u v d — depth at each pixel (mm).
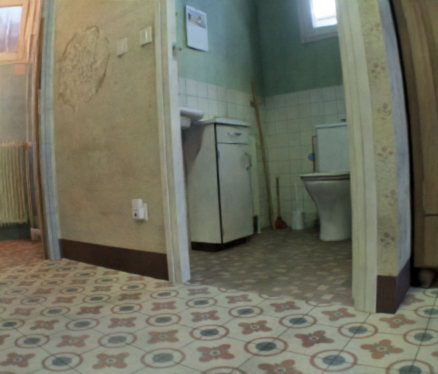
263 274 1724
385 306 1120
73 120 2078
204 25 2486
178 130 1659
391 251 1100
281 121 3081
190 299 1428
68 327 1152
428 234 1246
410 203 1302
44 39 2130
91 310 1323
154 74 1646
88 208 2044
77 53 2021
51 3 2130
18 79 3089
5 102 3044
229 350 978
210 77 2563
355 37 1095
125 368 885
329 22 4039
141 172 1745
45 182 2188
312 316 1174
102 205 1958
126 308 1345
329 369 826
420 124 1248
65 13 2106
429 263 1248
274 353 941
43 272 1909
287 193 3108
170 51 1598
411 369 756
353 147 1149
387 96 1066
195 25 2409
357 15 1079
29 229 3199
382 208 1109
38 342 1017
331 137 2639
